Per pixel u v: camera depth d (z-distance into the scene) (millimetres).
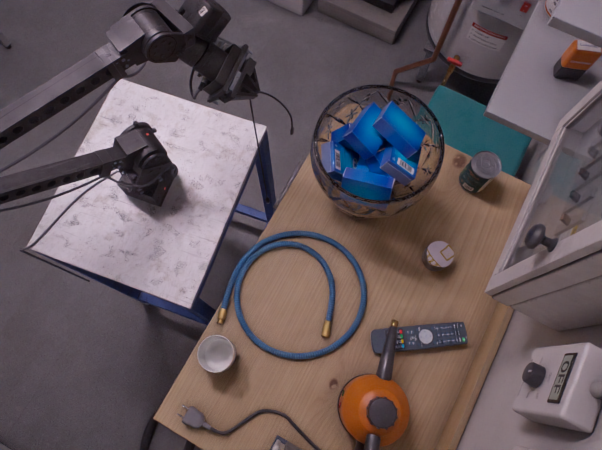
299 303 1148
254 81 933
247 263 1163
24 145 2255
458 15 1817
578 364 622
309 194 1227
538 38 1147
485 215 1210
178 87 2341
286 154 2239
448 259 1128
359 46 2406
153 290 1119
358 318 1125
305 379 1099
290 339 1125
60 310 2037
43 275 2080
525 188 1230
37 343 1998
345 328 1132
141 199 1174
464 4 1758
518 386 863
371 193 975
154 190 1119
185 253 1144
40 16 2460
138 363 1975
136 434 1899
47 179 907
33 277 2077
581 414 602
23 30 2436
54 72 2366
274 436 1065
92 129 1237
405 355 1114
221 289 2061
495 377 983
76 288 2063
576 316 716
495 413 898
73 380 1957
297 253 1183
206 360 1099
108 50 780
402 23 2369
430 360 1111
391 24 2323
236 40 2417
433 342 1101
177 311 1831
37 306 2042
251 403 1085
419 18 2452
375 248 1186
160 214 1172
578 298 659
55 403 1932
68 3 2482
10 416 1919
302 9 2407
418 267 1173
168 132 1235
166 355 1984
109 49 780
